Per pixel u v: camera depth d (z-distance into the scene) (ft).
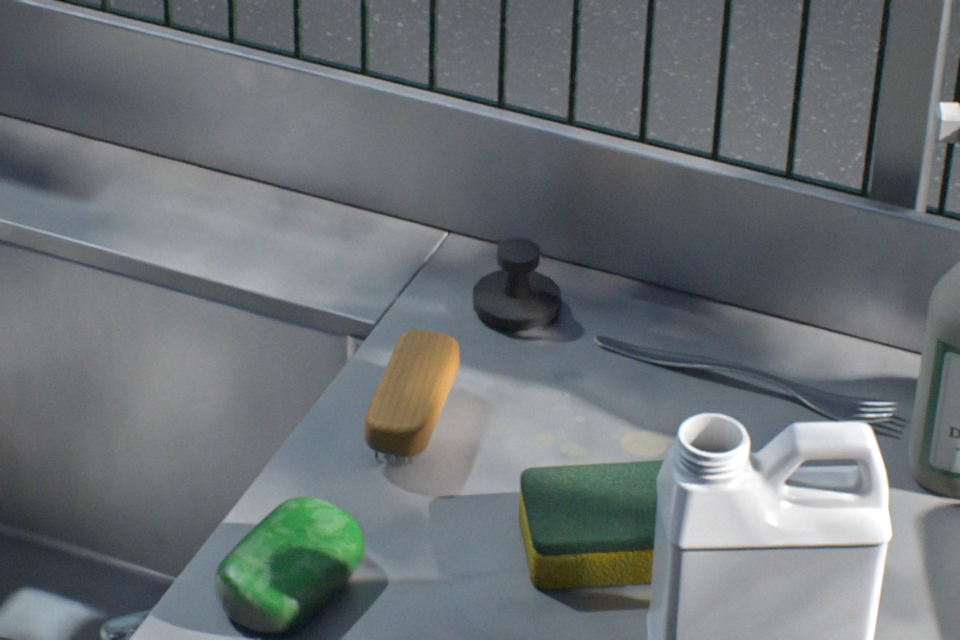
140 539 5.799
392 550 4.665
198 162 5.656
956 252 5.019
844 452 4.138
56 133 5.759
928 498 4.817
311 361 5.324
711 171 5.149
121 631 5.576
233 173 5.635
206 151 5.632
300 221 5.503
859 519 4.190
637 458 4.891
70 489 5.806
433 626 4.508
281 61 5.444
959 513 4.785
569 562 4.552
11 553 5.890
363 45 5.861
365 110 5.406
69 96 5.706
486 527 4.722
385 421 4.780
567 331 5.210
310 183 5.563
